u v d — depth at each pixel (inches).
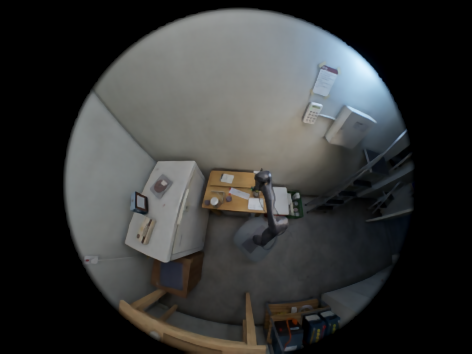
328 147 27.43
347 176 39.36
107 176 21.22
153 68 11.79
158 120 23.90
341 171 36.92
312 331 16.00
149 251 22.39
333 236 50.69
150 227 24.65
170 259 24.03
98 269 13.88
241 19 6.37
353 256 42.23
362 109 13.97
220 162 42.06
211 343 10.86
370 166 20.97
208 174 52.03
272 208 21.39
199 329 24.76
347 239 48.31
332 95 14.36
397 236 39.57
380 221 49.59
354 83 10.43
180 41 8.64
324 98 15.45
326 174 40.91
